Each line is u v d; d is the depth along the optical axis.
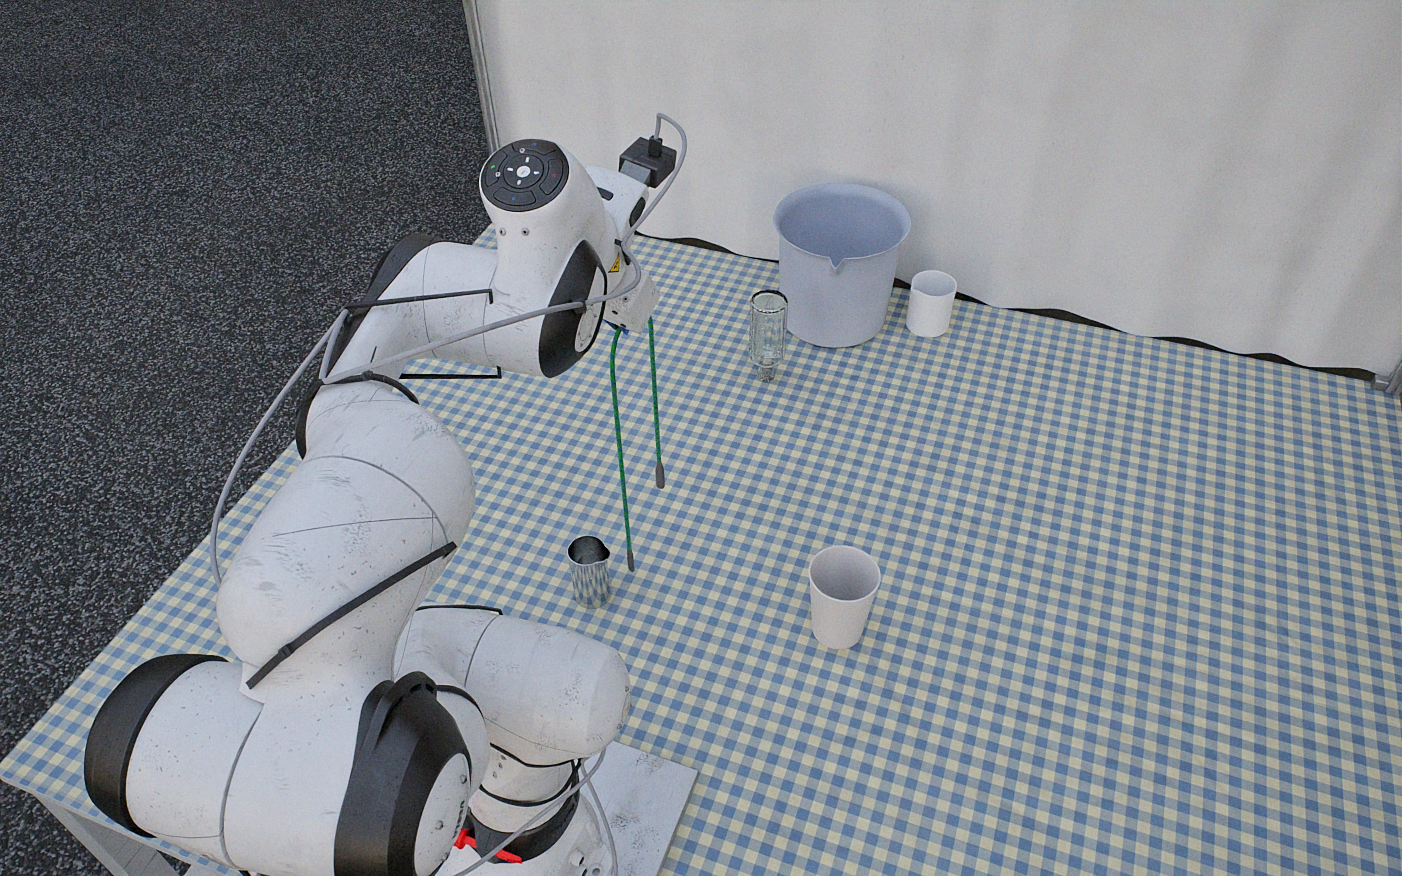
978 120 1.637
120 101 4.038
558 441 1.624
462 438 1.636
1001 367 1.712
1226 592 1.379
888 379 1.701
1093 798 1.184
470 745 0.765
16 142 3.831
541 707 0.858
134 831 0.585
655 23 1.718
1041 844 1.149
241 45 4.366
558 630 0.907
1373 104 1.407
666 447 1.607
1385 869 1.117
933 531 1.470
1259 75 1.432
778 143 1.782
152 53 4.339
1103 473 1.538
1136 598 1.377
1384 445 1.559
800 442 1.605
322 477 0.602
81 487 2.566
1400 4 1.316
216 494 2.534
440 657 0.850
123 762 0.565
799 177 1.821
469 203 3.432
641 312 0.998
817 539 1.467
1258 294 1.638
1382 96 1.398
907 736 1.247
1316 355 1.672
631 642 1.355
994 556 1.435
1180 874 1.120
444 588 1.428
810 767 1.223
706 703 1.288
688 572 1.433
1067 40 1.490
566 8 1.757
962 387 1.681
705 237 1.996
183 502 2.519
